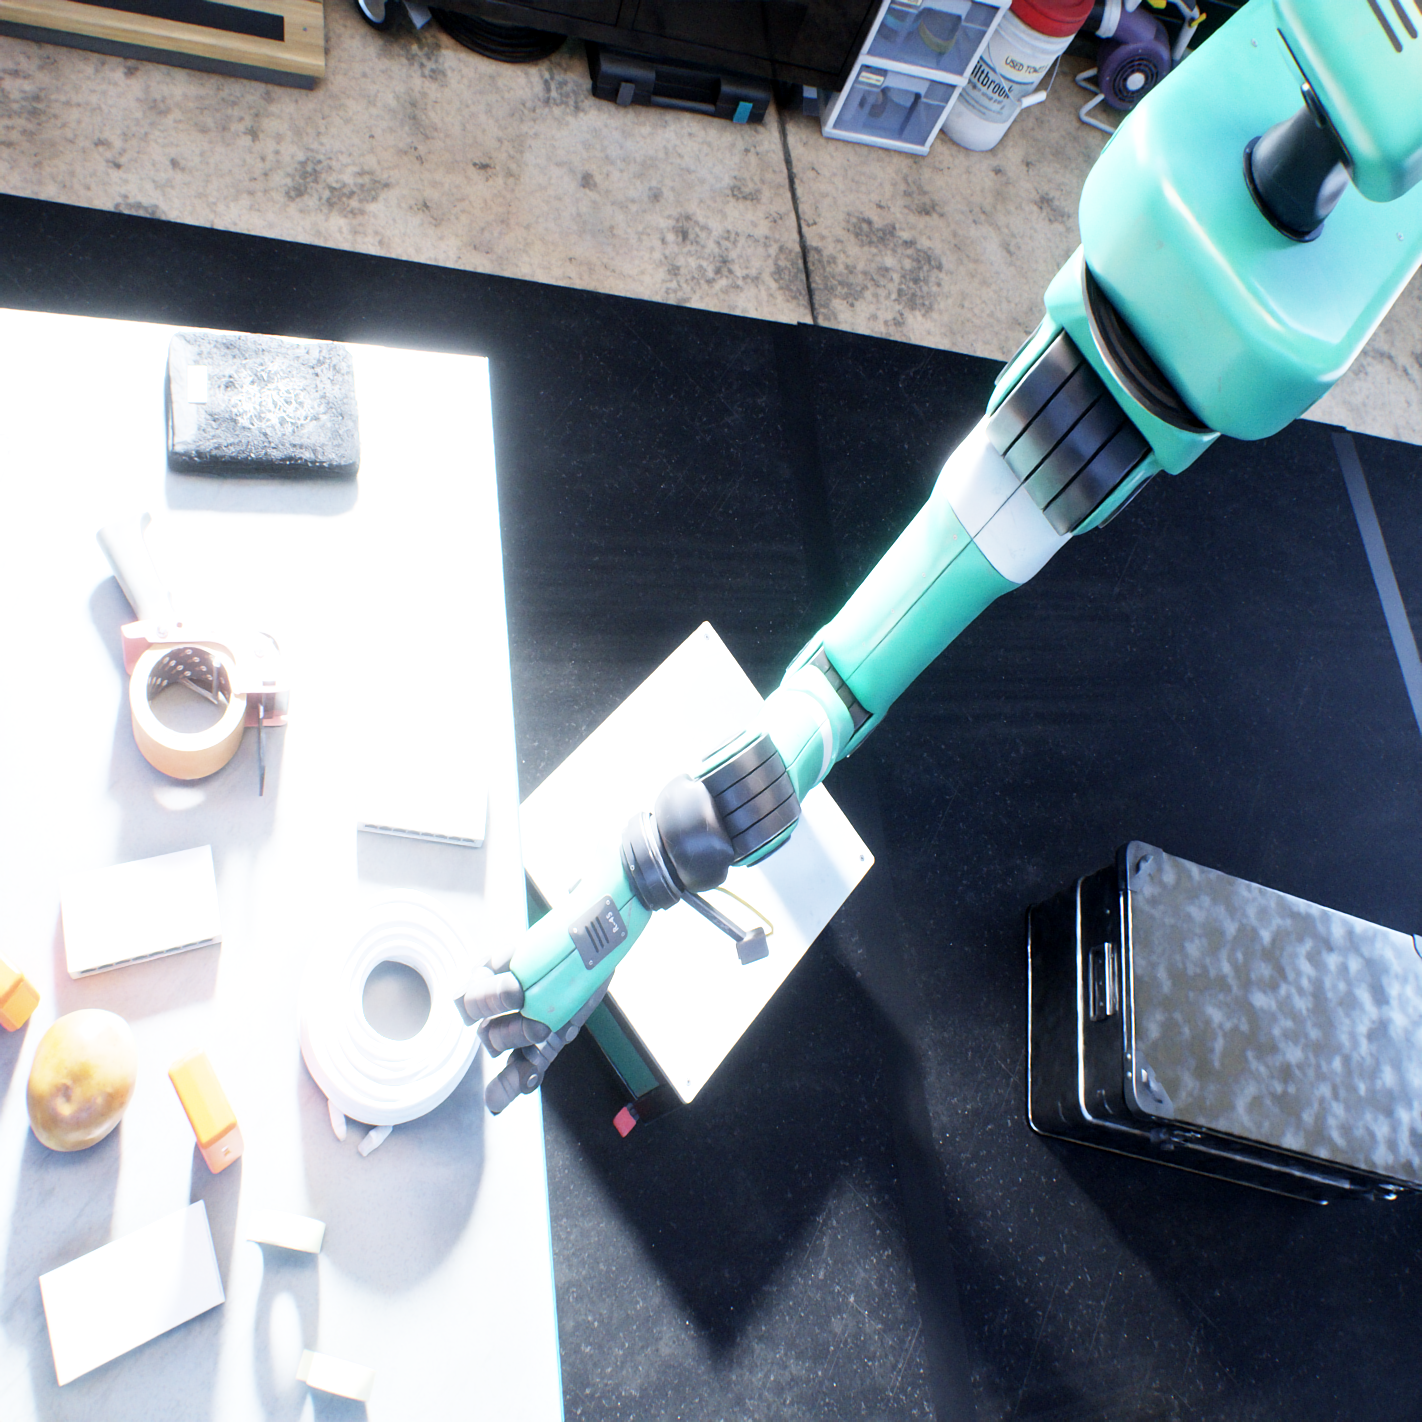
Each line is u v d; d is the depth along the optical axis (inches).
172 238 87.31
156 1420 36.97
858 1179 84.31
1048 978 91.69
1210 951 84.61
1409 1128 86.31
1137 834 103.29
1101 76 128.15
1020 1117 90.57
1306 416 130.34
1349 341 28.91
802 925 75.60
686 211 106.60
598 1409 73.54
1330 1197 95.62
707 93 110.08
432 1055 41.16
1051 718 103.77
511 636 87.42
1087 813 101.98
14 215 83.44
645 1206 78.35
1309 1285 95.45
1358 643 121.65
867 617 43.42
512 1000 33.76
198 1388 37.61
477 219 97.99
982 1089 90.12
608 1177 78.05
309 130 94.69
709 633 79.74
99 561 44.35
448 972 42.17
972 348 114.55
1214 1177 94.77
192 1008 40.88
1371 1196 87.99
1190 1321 90.51
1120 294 30.07
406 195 96.16
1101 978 85.08
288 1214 38.12
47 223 84.15
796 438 102.97
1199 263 28.29
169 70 91.72
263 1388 38.25
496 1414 40.43
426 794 45.16
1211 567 117.12
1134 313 30.04
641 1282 76.78
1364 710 118.86
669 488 96.55
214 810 43.12
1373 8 24.02
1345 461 130.13
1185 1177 94.31
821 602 98.57
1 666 42.00
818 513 101.32
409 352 51.91
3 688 41.81
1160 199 28.33
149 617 42.65
